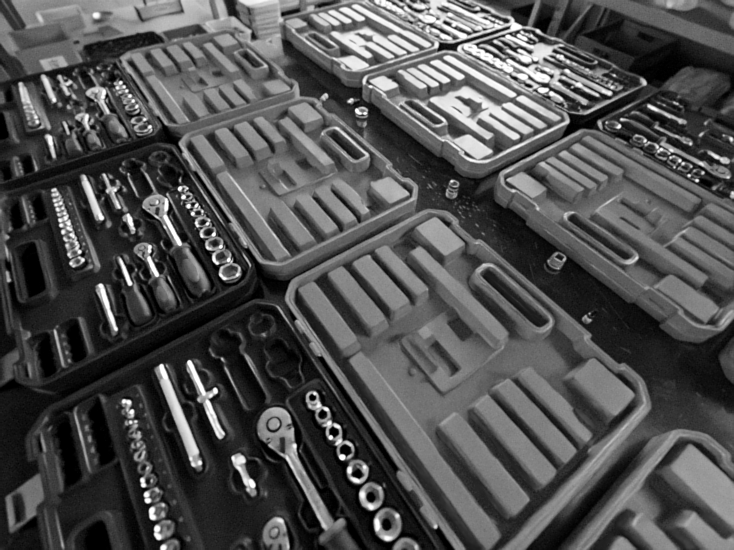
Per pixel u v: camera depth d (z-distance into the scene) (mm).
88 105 860
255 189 720
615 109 965
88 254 590
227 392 473
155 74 954
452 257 623
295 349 503
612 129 837
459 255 632
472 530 387
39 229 628
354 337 511
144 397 460
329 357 492
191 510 397
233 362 504
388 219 672
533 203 683
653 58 2076
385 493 410
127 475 407
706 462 431
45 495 390
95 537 398
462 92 958
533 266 651
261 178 740
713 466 429
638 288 581
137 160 738
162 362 494
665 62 2348
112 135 770
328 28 1151
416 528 386
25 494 415
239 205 665
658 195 744
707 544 382
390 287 563
